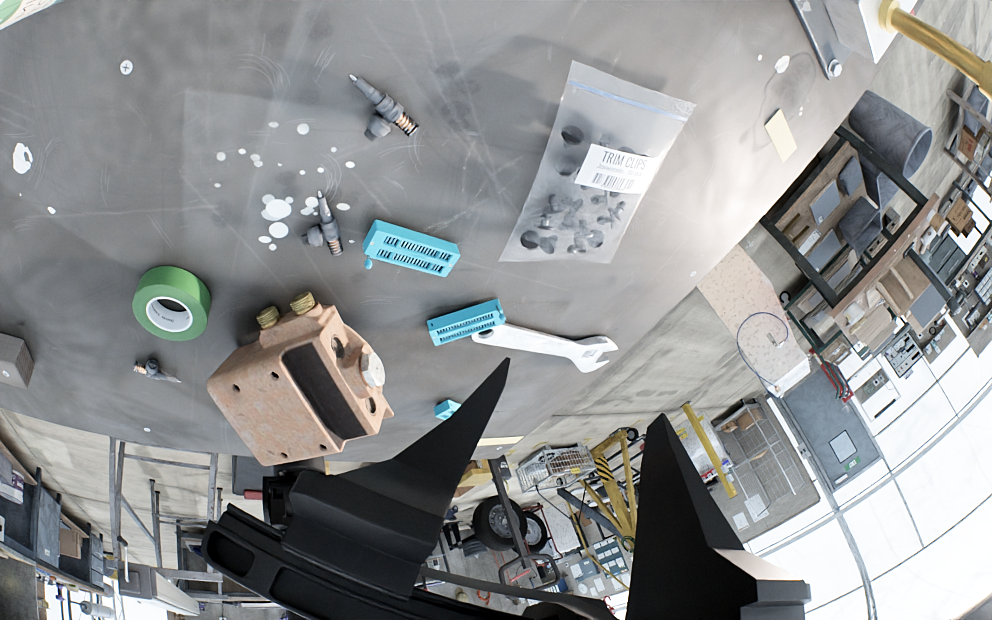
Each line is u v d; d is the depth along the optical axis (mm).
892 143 1310
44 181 139
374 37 175
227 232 228
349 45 174
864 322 1742
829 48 227
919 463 3361
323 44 169
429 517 66
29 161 124
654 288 427
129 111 146
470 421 106
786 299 2822
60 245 172
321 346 260
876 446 4020
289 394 257
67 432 1546
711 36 217
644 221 341
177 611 1528
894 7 143
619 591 6730
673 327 2619
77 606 2643
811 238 1995
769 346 1592
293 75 175
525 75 216
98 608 2553
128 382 287
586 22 197
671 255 391
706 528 95
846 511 3962
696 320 2665
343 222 255
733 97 261
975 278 2848
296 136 201
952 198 3269
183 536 2871
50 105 113
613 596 7191
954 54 111
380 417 307
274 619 3269
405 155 234
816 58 242
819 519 4291
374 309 324
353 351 296
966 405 2762
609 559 7157
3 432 1288
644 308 452
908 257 1222
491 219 292
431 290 328
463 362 421
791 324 3616
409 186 251
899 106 1580
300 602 66
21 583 941
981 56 1271
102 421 313
